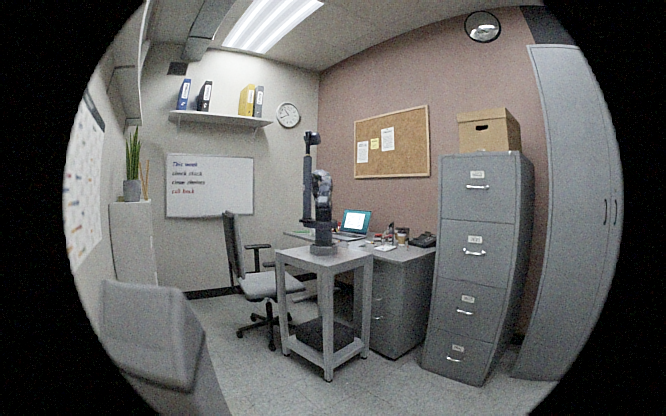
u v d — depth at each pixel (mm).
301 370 1415
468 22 1611
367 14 1918
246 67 2584
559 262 950
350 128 2810
